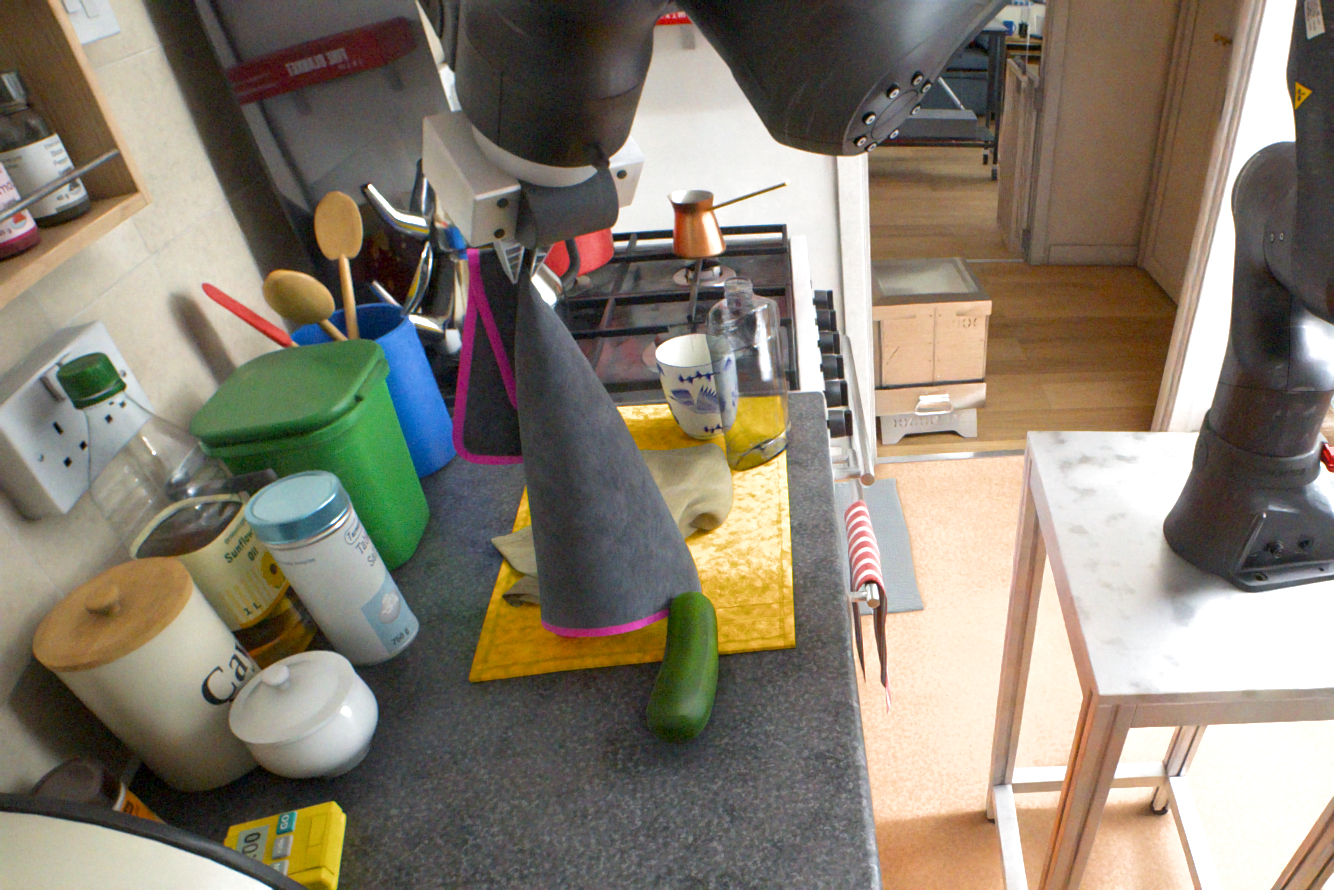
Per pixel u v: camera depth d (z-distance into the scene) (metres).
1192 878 1.483
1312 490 0.812
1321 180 0.571
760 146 1.772
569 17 0.298
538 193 0.395
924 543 2.264
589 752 0.614
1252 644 0.797
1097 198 3.517
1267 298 0.711
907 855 1.615
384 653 0.663
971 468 2.523
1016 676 1.348
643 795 0.591
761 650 0.692
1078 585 0.842
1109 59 3.087
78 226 0.464
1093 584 0.845
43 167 0.441
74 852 0.378
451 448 0.861
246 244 0.740
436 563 0.752
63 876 0.369
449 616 0.705
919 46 0.341
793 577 0.757
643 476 0.627
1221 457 0.790
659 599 0.660
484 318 0.514
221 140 0.689
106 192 0.504
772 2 0.319
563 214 0.409
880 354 2.382
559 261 1.113
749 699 0.656
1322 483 0.822
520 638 0.685
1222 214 2.049
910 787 1.722
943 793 1.716
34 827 0.372
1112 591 0.839
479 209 0.386
